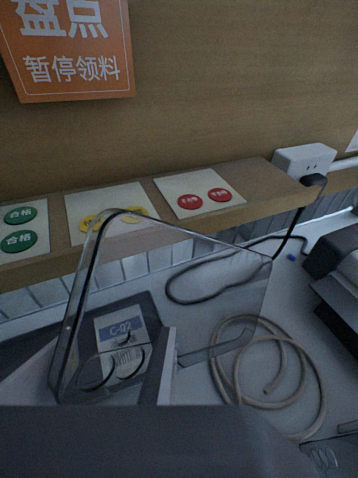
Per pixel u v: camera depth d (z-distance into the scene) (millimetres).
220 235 1642
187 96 221
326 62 260
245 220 223
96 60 158
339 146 371
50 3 133
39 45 142
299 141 325
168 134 238
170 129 235
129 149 231
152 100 210
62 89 160
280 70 243
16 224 190
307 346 341
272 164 295
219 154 282
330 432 271
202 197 232
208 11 184
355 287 366
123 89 175
